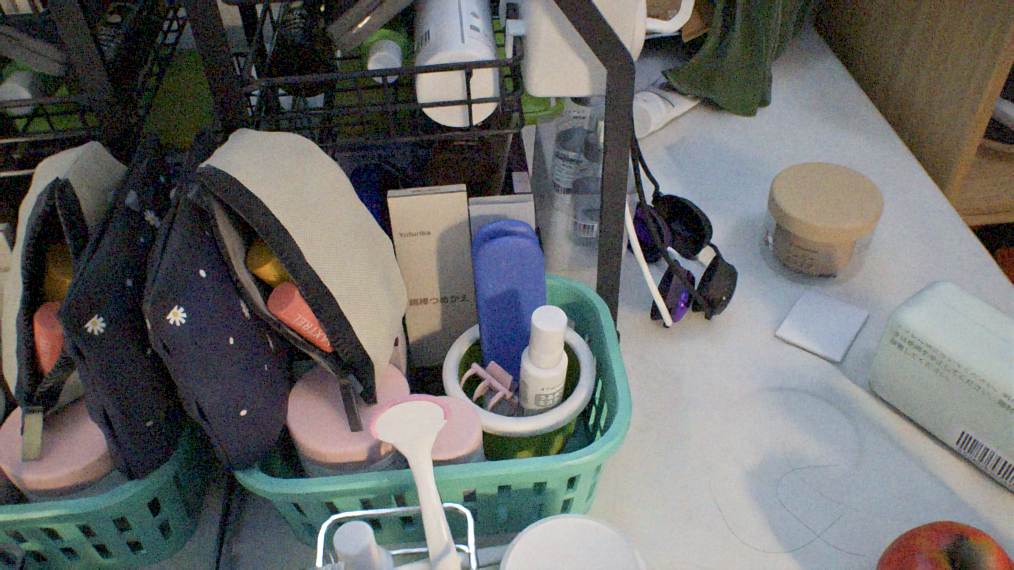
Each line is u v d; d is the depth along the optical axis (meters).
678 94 0.832
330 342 0.450
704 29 0.853
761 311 0.632
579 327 0.541
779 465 0.532
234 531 0.490
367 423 0.456
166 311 0.365
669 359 0.601
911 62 0.806
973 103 0.714
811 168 0.655
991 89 0.694
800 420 0.557
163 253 0.381
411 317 0.534
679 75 0.850
